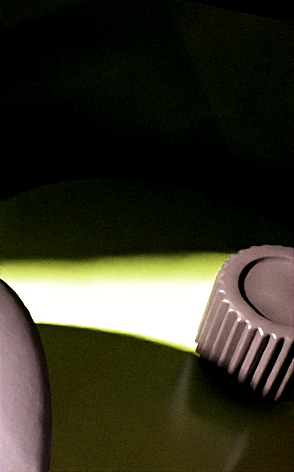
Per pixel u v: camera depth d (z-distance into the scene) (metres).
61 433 0.087
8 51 0.102
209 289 0.098
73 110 0.105
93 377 0.091
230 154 0.106
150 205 0.104
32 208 0.102
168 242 0.101
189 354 0.093
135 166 0.109
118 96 0.103
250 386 0.089
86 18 0.098
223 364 0.089
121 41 0.099
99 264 0.099
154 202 0.105
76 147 0.108
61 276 0.097
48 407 0.064
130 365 0.092
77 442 0.086
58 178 0.112
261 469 0.087
